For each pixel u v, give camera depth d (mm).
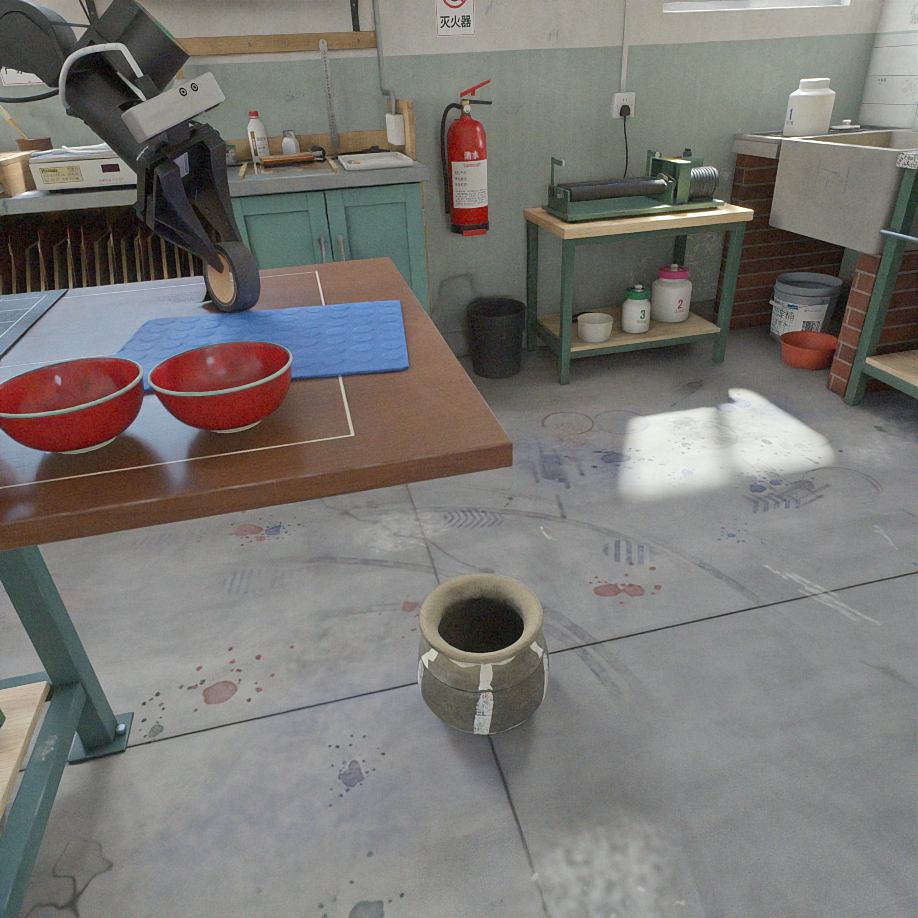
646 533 1768
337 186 1922
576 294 2934
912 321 2324
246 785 1184
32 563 1061
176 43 641
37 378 488
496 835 1085
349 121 2402
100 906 1019
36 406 486
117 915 1006
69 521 403
